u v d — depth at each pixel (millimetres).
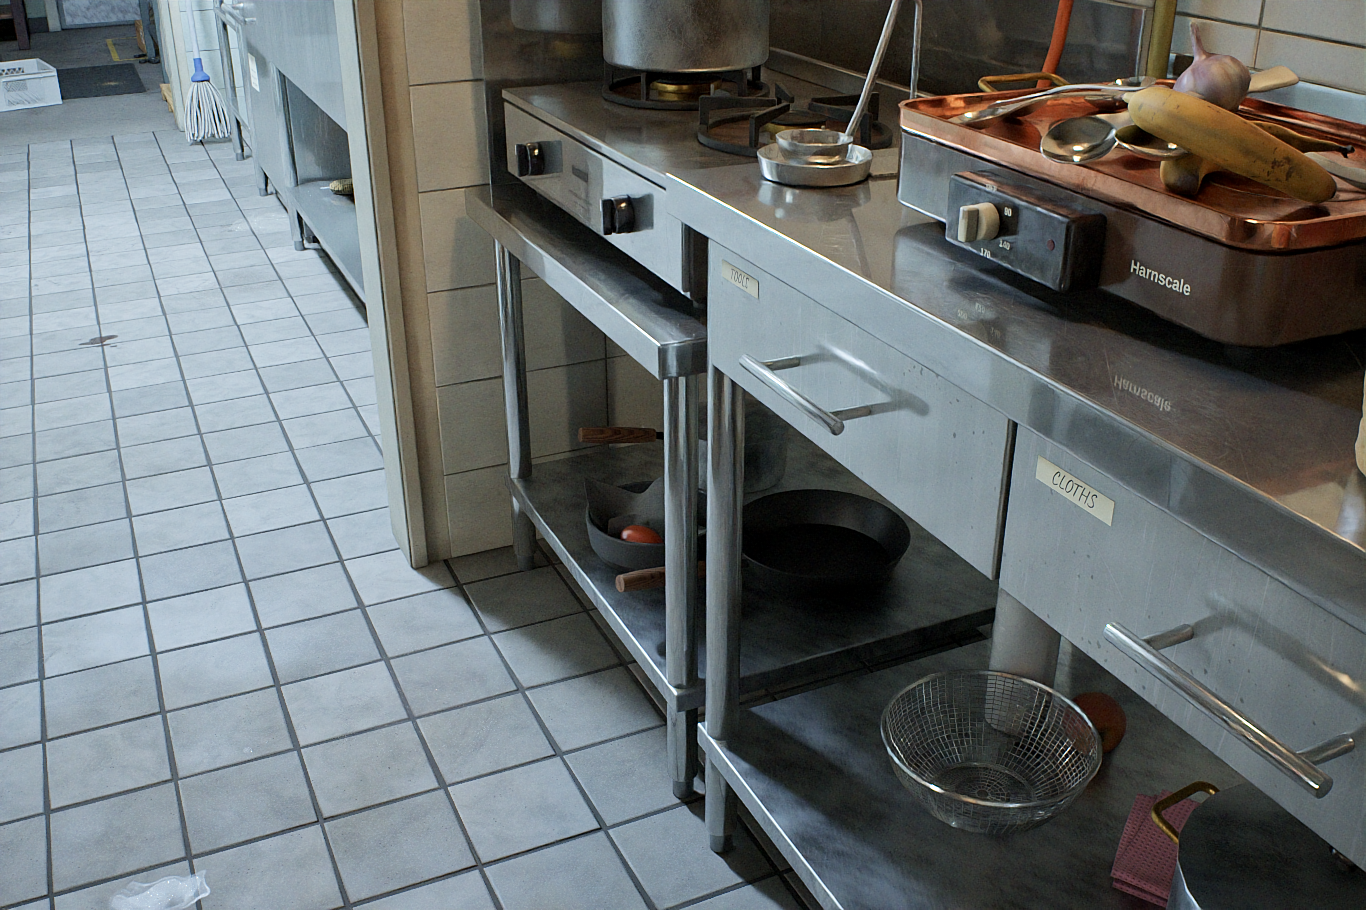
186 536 2240
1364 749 628
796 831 1340
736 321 1181
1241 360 806
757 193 1163
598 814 1617
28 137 5143
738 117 1597
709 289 1254
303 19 2793
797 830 1342
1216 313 789
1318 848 1001
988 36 1672
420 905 1476
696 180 1205
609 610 1722
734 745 1466
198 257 3679
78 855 1541
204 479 2433
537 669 1891
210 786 1656
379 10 1782
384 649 1938
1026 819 1268
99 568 2141
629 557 1769
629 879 1515
